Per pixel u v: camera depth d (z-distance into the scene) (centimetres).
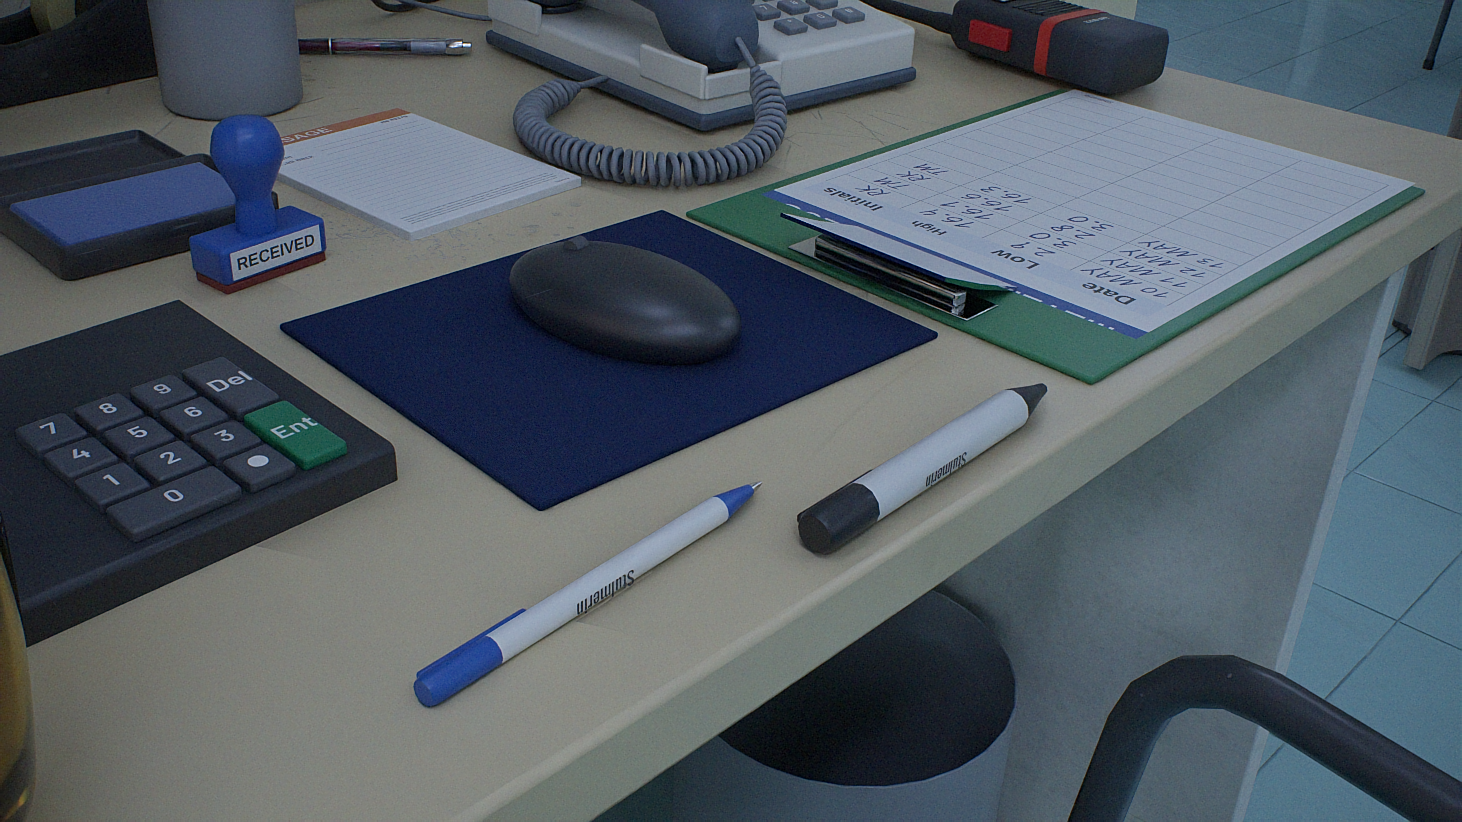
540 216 68.3
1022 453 50.7
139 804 34.7
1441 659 162.4
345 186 69.4
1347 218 71.2
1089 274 64.0
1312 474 94.5
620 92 83.3
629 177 71.6
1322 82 365.4
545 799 36.7
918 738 126.6
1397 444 204.7
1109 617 110.2
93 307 58.0
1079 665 113.9
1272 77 367.6
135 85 83.4
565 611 40.8
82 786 35.1
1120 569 108.0
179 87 77.8
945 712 122.9
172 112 79.5
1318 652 162.6
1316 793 143.0
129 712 37.5
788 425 51.8
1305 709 54.8
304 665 39.4
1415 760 52.4
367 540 44.6
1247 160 78.3
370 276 61.6
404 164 72.3
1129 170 76.2
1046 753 119.6
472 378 53.4
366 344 55.5
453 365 54.2
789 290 61.3
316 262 62.5
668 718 39.4
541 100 78.6
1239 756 106.1
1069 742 117.4
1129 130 82.1
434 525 45.5
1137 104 87.6
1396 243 71.7
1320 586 174.0
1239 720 105.0
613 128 79.9
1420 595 173.1
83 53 81.1
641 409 51.8
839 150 78.2
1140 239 67.8
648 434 50.3
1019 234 67.8
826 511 44.3
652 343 53.9
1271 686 55.8
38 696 37.9
